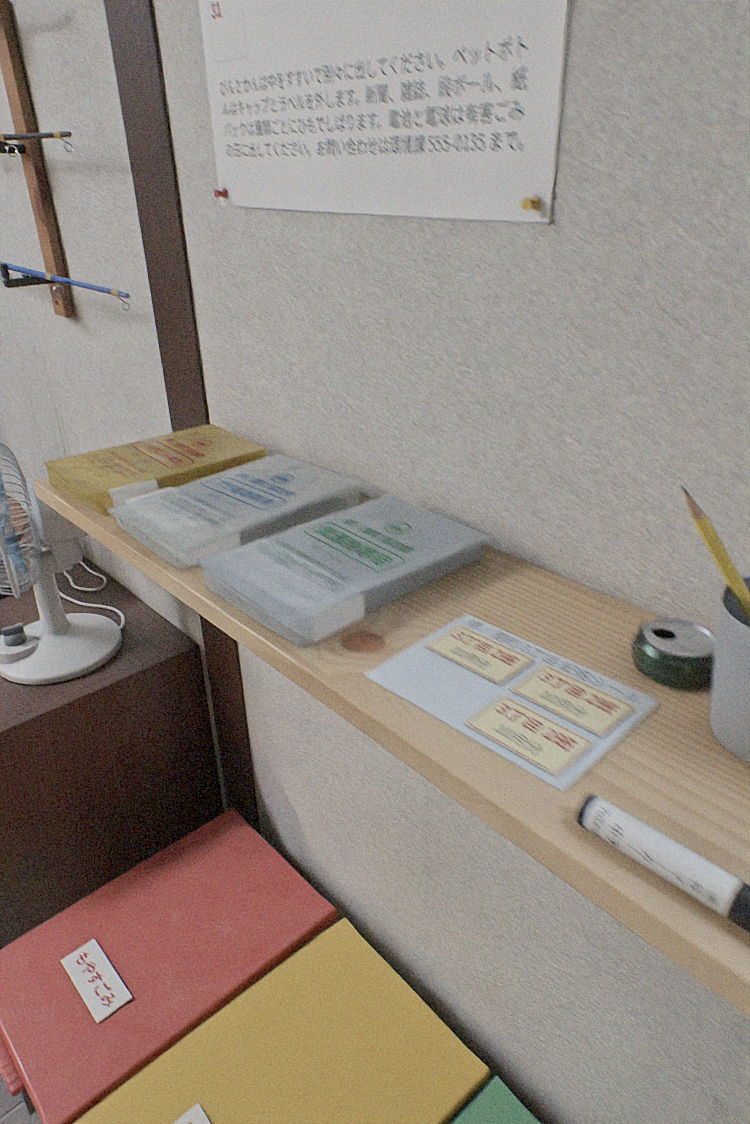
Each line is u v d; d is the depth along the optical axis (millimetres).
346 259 702
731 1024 647
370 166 643
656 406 520
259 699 1146
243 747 1238
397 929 1043
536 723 460
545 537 628
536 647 533
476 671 508
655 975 696
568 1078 850
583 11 477
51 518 1109
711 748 441
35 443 1563
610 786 416
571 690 487
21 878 1172
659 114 462
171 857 1170
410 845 948
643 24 454
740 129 433
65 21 943
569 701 477
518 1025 892
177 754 1293
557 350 564
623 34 463
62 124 1034
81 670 1178
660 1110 750
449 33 549
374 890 1059
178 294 939
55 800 1167
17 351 1464
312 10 638
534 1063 891
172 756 1288
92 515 766
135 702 1204
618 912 364
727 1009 645
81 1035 940
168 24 792
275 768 1181
